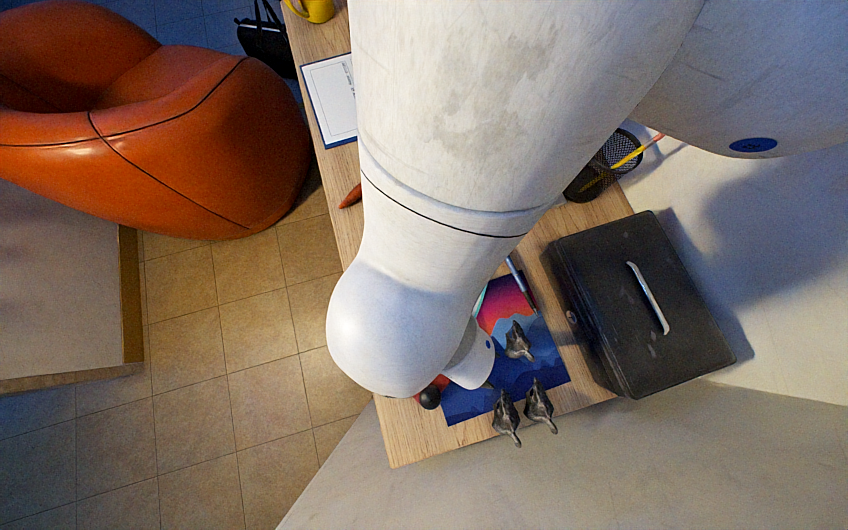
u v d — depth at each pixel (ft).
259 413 3.584
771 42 0.240
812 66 0.240
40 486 3.400
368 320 0.363
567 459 1.098
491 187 0.205
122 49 3.213
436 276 0.346
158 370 3.711
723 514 0.695
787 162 0.915
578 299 1.205
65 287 3.139
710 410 1.144
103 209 2.592
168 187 2.545
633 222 1.228
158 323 3.857
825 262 0.895
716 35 0.252
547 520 0.834
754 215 1.037
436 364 0.412
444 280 0.356
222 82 2.506
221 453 3.477
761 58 0.249
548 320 1.396
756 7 0.231
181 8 5.230
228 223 3.388
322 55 1.797
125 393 3.646
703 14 0.246
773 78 0.256
